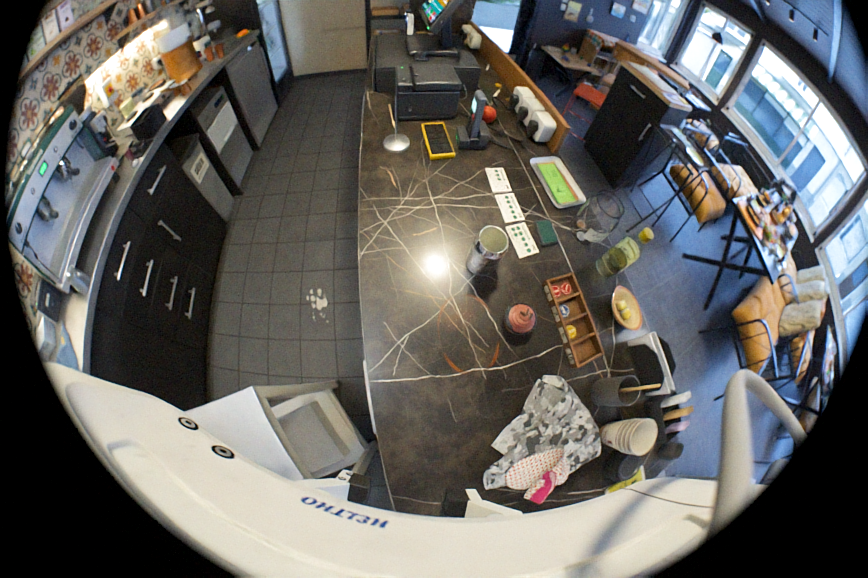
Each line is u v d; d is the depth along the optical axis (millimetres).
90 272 249
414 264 517
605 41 2624
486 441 301
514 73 981
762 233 939
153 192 678
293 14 2093
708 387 842
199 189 1108
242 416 308
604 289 509
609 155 1992
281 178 1737
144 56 785
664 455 202
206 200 1118
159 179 724
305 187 1713
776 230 946
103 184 393
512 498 216
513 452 275
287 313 1148
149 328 480
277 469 246
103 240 342
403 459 268
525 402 351
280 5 1963
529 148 806
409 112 796
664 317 1282
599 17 2686
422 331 430
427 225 582
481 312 465
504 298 487
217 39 1533
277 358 976
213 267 1097
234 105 1509
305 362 1002
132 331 376
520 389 368
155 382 376
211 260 1090
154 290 586
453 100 793
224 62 1213
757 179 1870
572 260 556
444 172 694
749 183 1883
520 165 747
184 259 851
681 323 1236
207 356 844
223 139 1347
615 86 1796
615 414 316
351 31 2447
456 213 612
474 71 929
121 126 614
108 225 382
